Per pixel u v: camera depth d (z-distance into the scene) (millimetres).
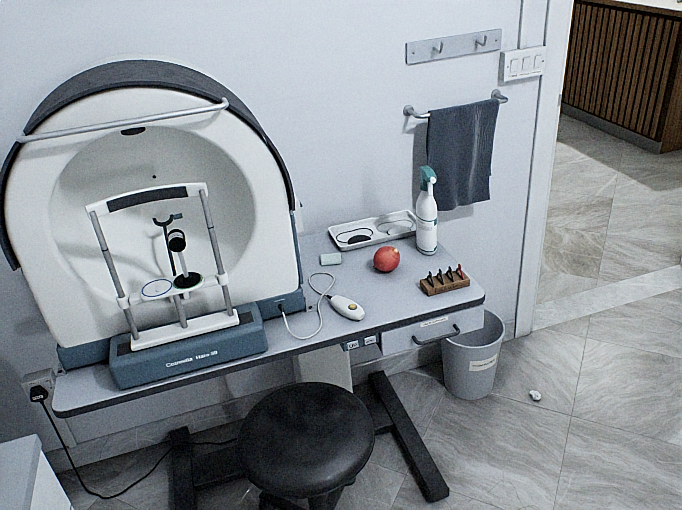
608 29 3970
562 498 1740
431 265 1566
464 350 1962
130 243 1388
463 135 1735
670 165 3683
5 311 1641
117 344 1247
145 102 1063
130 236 1395
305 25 1514
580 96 4402
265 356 1302
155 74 1107
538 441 1927
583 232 3059
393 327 1381
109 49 1397
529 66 1748
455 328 1435
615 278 2683
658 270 2710
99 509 1833
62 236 1202
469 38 1665
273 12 1474
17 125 1415
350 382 1784
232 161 1182
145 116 1037
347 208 1831
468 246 2069
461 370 2028
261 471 1304
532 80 1814
